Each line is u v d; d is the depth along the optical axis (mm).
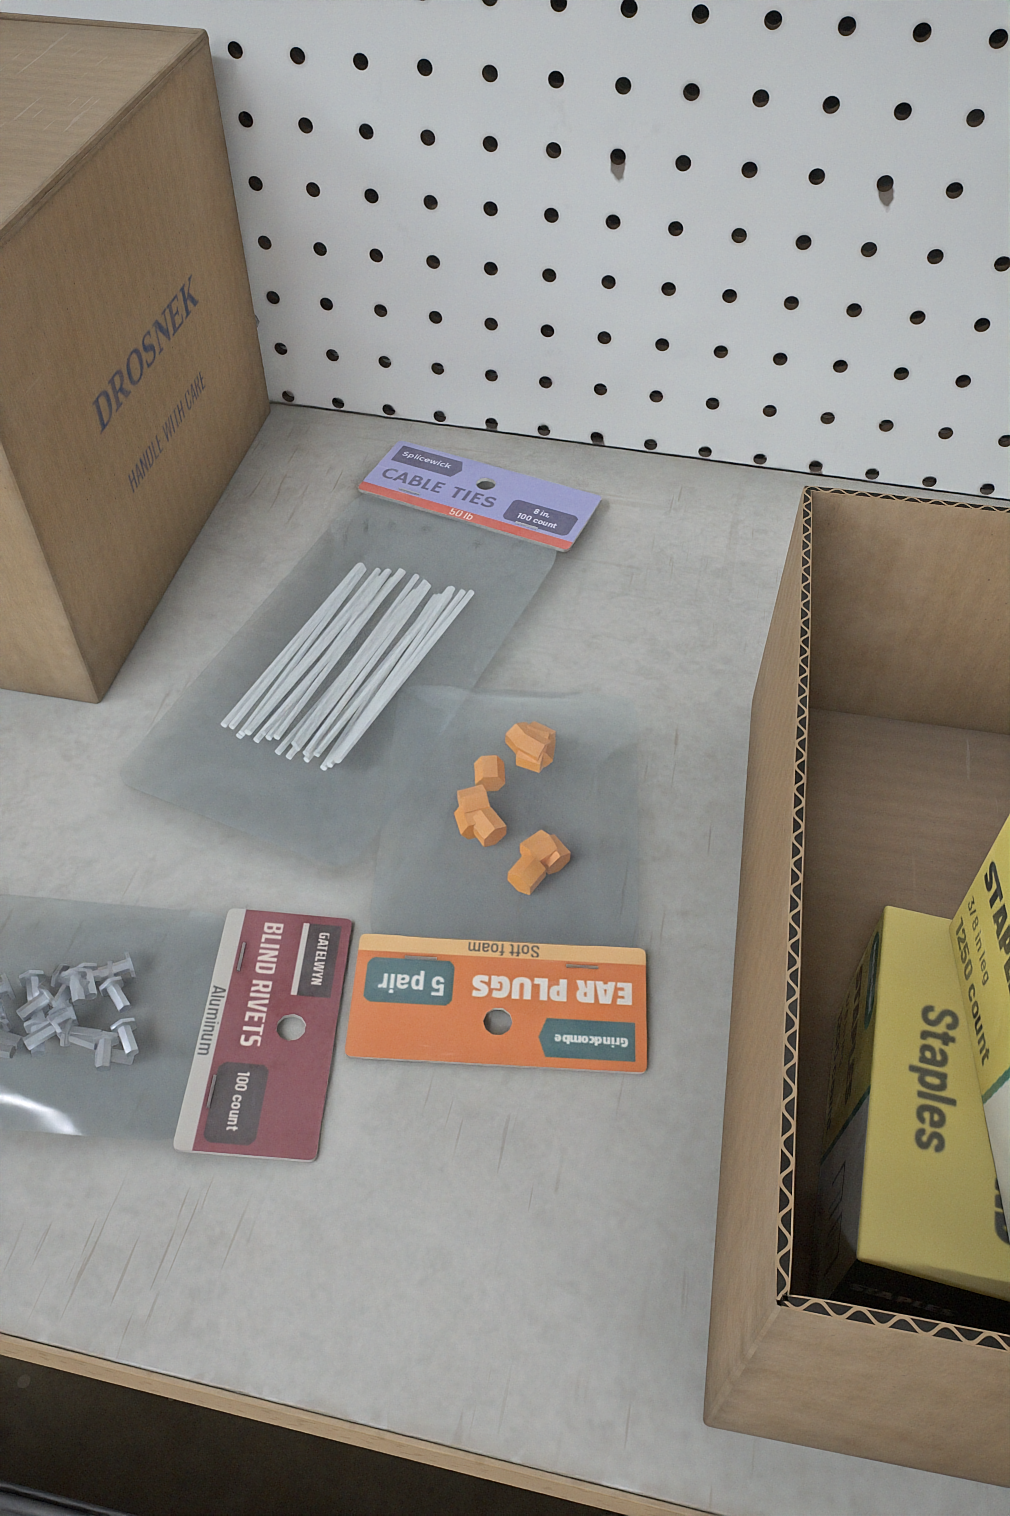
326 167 486
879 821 408
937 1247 256
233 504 525
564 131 455
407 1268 314
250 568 497
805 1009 360
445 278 511
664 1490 282
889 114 426
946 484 533
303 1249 317
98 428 412
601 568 499
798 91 427
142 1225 321
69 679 436
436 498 513
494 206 532
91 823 410
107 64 425
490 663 462
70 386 389
